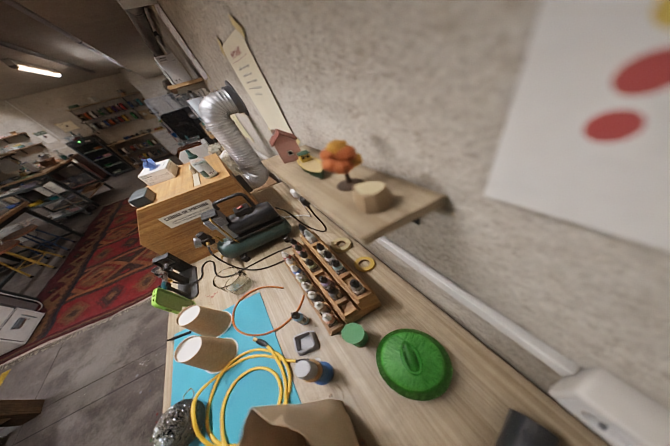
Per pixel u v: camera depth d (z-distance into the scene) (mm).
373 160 318
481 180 193
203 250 864
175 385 512
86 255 2544
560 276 194
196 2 466
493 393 383
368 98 239
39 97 4604
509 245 218
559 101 116
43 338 1637
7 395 1333
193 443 419
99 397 1197
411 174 268
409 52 168
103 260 2365
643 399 204
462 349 444
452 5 128
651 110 95
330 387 443
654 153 102
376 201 229
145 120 5558
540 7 103
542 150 137
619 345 193
